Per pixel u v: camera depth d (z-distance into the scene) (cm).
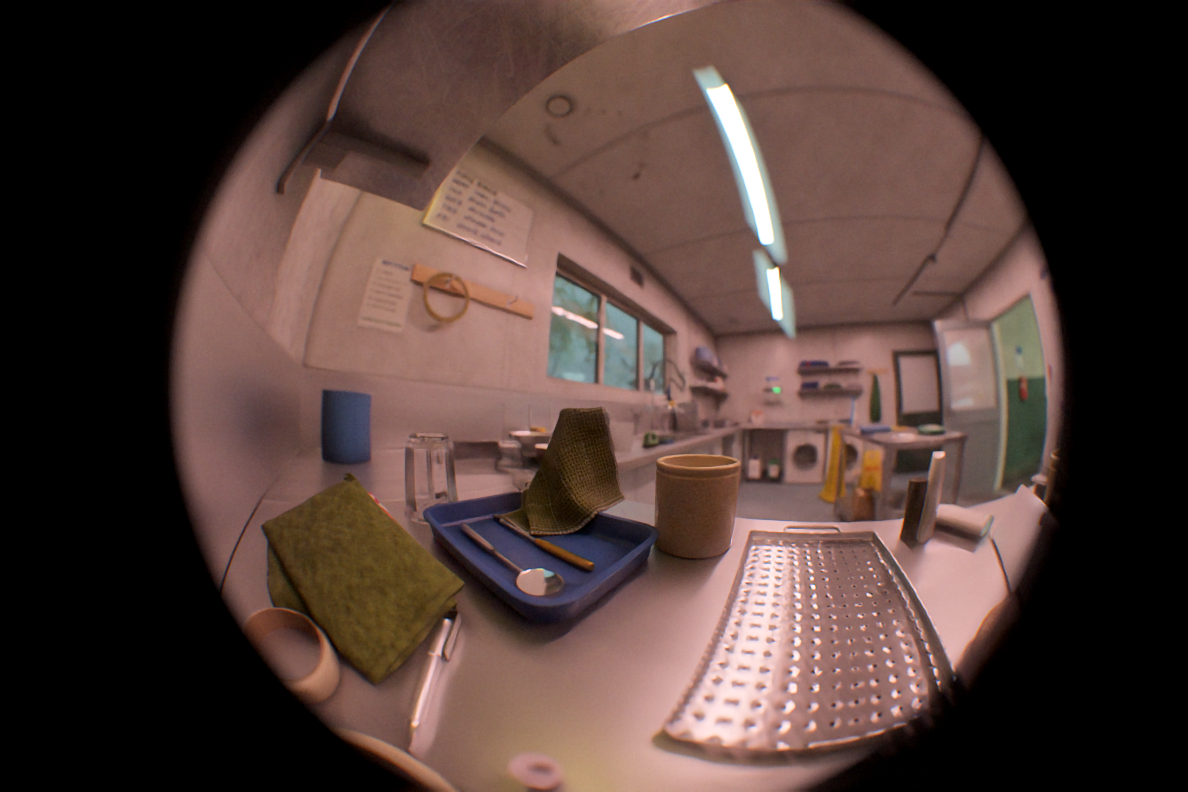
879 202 101.6
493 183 112.3
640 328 269.4
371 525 14.4
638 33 41.0
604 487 40.6
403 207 74.8
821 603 13.6
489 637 12.6
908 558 13.4
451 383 101.7
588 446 41.0
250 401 12.6
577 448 40.0
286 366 29.5
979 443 97.3
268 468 17.5
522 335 134.7
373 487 37.3
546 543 27.9
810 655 8.5
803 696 5.2
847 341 347.0
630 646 13.5
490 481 58.0
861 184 95.5
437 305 95.5
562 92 75.9
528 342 138.0
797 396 394.9
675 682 9.6
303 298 36.2
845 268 201.8
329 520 11.8
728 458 34.0
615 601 19.4
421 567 14.4
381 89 8.2
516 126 94.4
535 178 136.7
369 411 56.5
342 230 54.3
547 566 24.3
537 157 120.9
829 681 5.4
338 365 61.1
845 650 7.3
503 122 89.6
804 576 18.4
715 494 27.3
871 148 63.4
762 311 354.1
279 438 25.2
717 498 27.3
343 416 47.0
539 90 72.6
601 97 80.8
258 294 11.9
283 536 7.2
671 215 179.5
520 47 10.4
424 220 83.6
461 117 18.6
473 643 11.5
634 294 236.0
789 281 256.5
